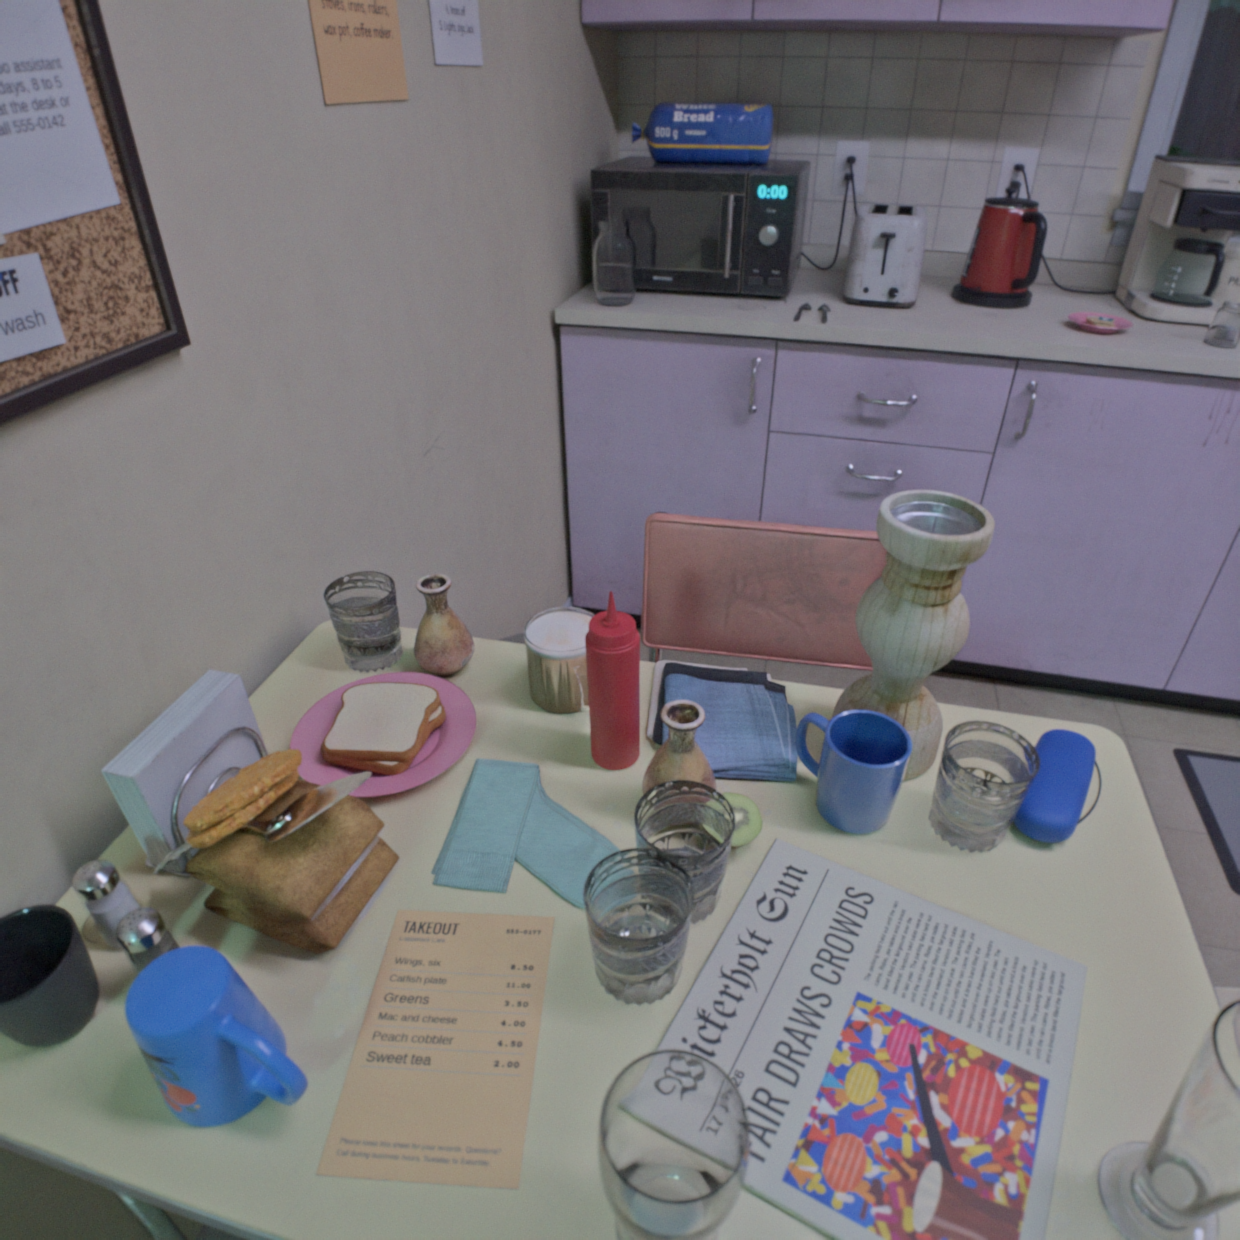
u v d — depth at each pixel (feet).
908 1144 1.762
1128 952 2.169
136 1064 1.924
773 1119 1.813
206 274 2.679
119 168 2.241
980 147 6.285
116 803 2.630
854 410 5.821
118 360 2.317
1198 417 5.237
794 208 5.631
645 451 6.425
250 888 2.035
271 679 3.191
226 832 2.042
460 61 4.084
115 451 2.434
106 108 2.149
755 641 3.969
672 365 5.976
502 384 5.296
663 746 2.478
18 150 1.936
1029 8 4.944
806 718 2.578
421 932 2.243
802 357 5.703
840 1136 1.780
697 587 3.898
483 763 2.772
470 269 4.595
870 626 2.480
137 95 2.287
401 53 3.557
